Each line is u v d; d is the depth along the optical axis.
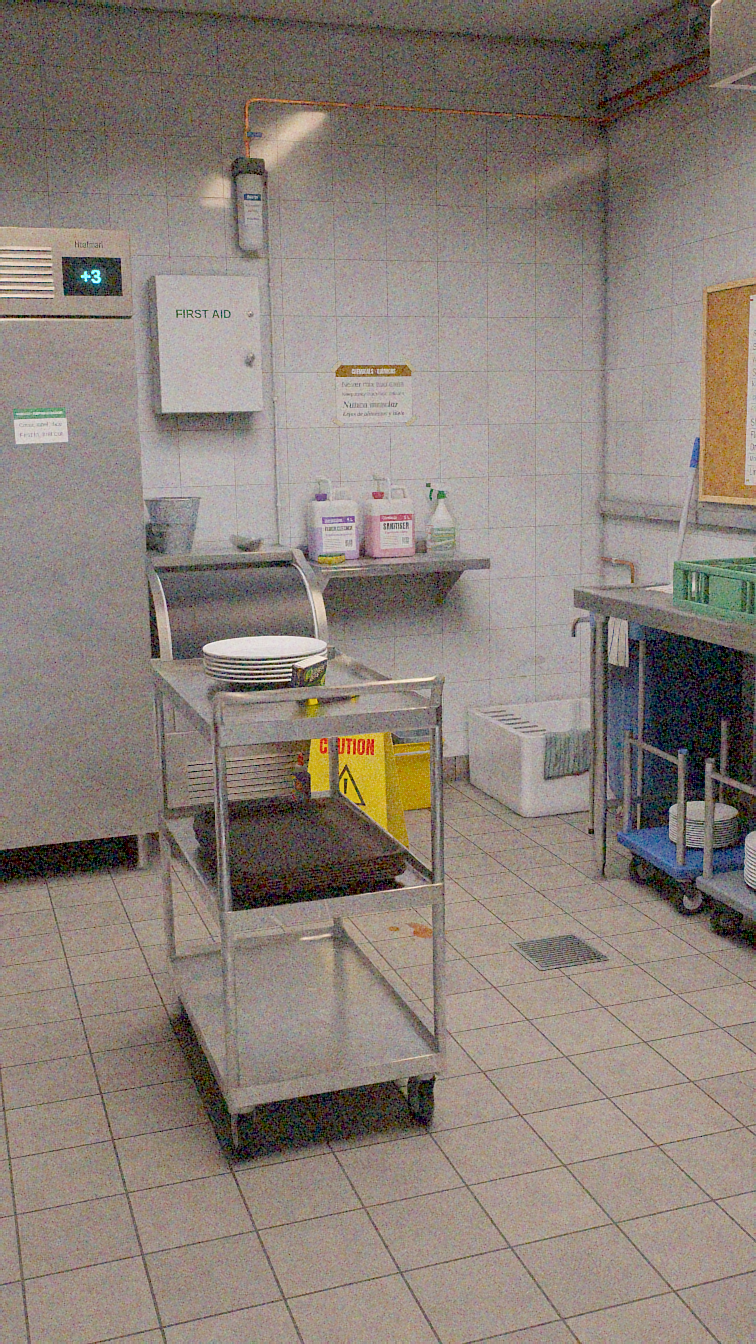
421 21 4.666
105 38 4.442
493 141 4.927
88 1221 2.375
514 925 3.745
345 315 4.856
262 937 3.243
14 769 4.026
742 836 3.986
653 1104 2.742
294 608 4.395
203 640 4.276
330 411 4.897
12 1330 2.089
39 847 4.551
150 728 4.139
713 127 4.392
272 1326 2.085
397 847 2.655
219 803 2.390
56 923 3.835
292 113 4.677
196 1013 2.868
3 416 3.850
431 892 2.550
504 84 4.905
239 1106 2.495
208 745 4.311
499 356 5.073
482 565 4.819
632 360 5.012
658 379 4.845
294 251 4.759
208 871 2.721
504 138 4.938
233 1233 2.330
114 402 3.943
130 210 4.557
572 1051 2.982
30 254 3.805
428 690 5.205
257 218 4.603
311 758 4.150
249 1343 2.047
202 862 2.779
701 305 4.541
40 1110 2.770
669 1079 2.845
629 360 5.034
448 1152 2.576
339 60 4.699
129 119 4.508
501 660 5.285
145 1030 3.133
